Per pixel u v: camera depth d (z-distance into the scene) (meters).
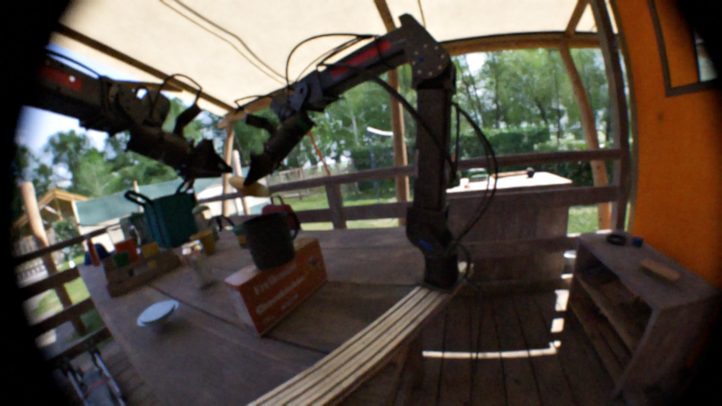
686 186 0.485
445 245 0.389
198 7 0.985
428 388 0.847
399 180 1.660
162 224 0.926
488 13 1.262
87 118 0.160
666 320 0.364
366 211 1.365
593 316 0.833
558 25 1.233
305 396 0.204
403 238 0.715
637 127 0.750
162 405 0.681
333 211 1.411
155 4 0.821
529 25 1.307
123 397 0.585
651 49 0.511
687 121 0.434
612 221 0.929
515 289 1.193
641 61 0.597
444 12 1.309
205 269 0.527
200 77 1.752
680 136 0.485
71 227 3.816
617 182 0.864
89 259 0.799
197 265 0.508
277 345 0.317
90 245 0.743
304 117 0.450
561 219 1.137
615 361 0.569
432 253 0.360
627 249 0.686
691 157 0.444
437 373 0.921
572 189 0.968
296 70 1.907
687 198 0.483
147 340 0.299
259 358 0.288
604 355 0.623
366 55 0.340
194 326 0.359
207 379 0.236
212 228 0.975
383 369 0.257
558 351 0.818
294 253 0.395
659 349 0.381
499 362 0.887
